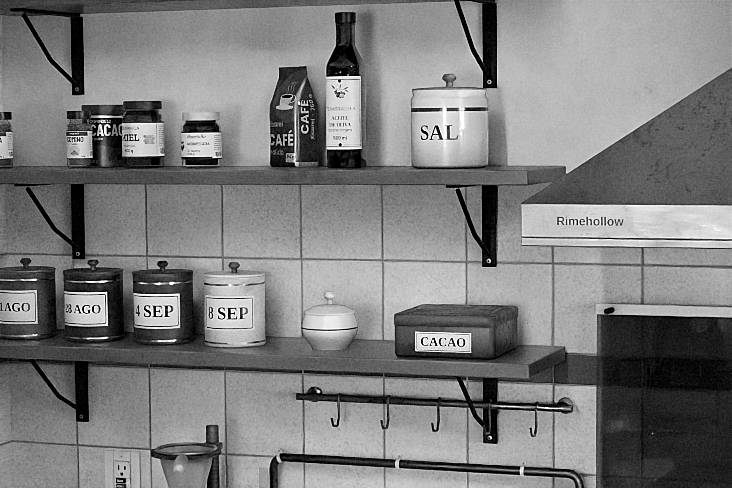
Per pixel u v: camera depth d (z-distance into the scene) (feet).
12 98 11.160
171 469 10.078
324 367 9.710
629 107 9.864
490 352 9.494
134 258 10.952
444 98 9.546
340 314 9.922
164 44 10.784
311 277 10.569
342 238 10.485
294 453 10.683
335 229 10.496
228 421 10.814
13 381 11.299
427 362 9.510
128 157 10.278
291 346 10.148
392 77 10.313
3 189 11.204
